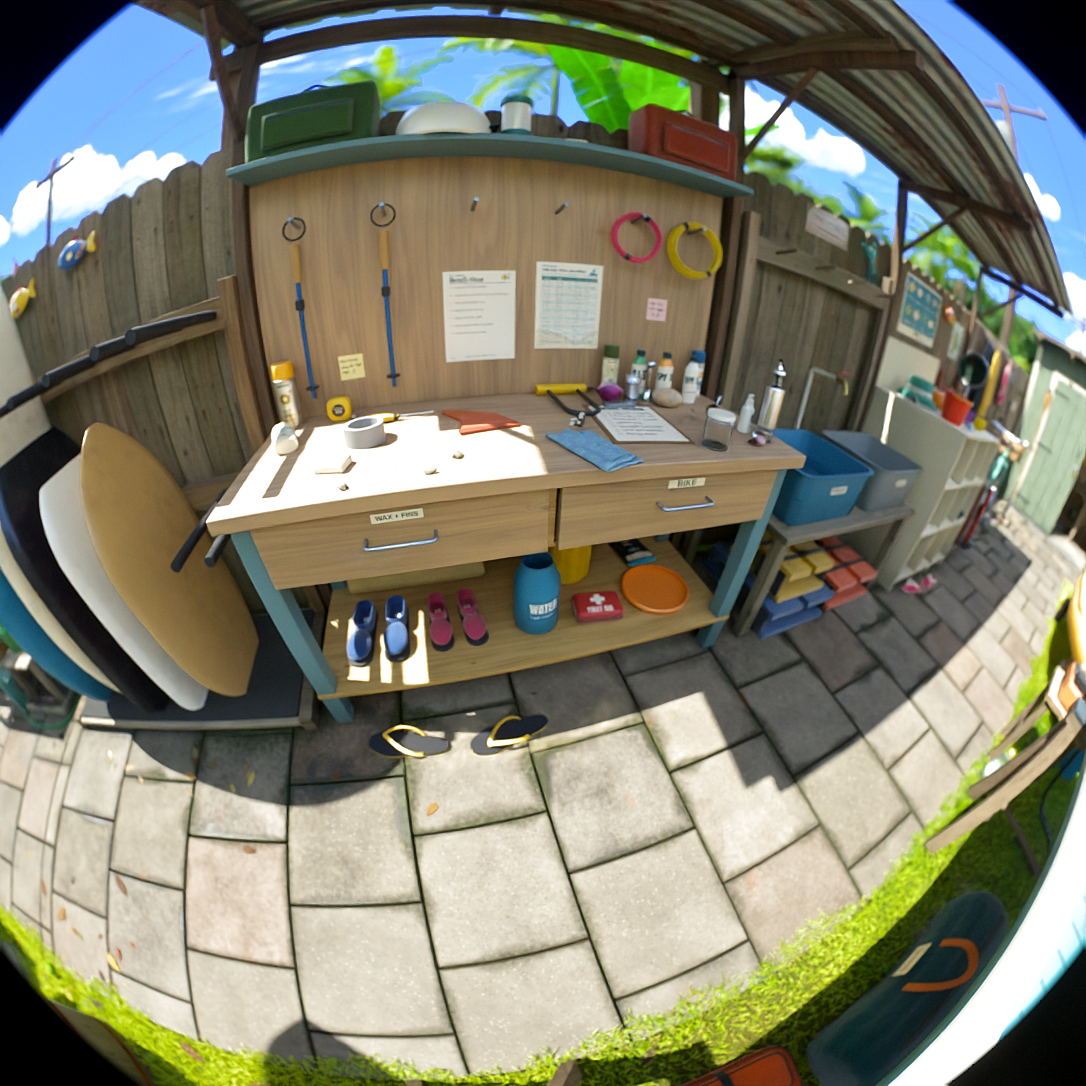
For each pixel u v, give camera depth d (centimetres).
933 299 141.4
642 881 82.3
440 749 113.5
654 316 121.3
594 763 113.1
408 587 148.9
